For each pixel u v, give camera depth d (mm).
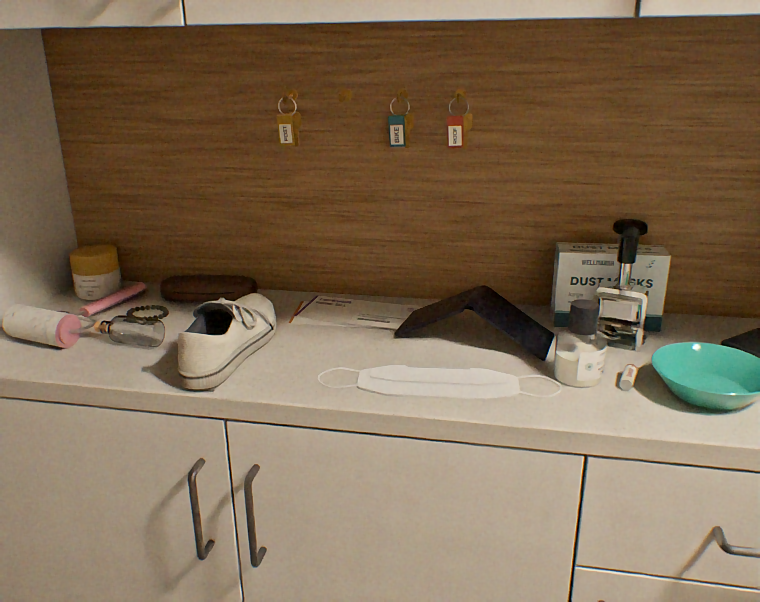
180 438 898
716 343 978
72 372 930
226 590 976
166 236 1212
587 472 795
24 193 1112
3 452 970
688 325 1037
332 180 1115
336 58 1046
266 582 956
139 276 1251
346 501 879
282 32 1049
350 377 903
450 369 905
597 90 989
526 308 1109
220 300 935
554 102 1006
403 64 1030
